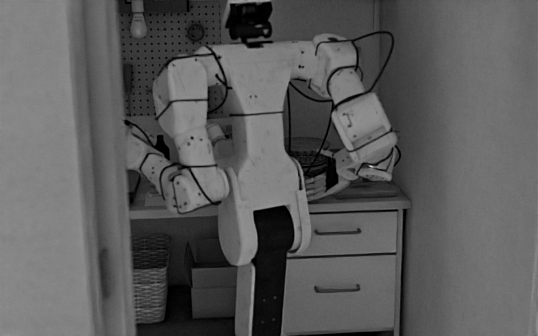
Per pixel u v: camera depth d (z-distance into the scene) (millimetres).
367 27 2774
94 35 1214
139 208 2336
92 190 1226
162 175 1989
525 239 1482
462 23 1871
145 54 2709
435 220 2151
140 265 2809
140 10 2507
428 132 2195
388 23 2644
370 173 2104
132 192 2416
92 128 1249
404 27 2429
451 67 1967
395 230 2433
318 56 2042
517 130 1554
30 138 1164
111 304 1324
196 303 2565
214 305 2570
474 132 1809
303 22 2747
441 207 2091
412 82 2353
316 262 2433
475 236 1824
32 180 1179
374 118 1847
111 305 1324
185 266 2547
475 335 1845
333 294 2465
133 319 1363
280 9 2729
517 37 1540
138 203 2389
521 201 1544
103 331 1334
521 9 1516
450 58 1973
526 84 1503
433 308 2198
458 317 1972
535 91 1416
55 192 1190
